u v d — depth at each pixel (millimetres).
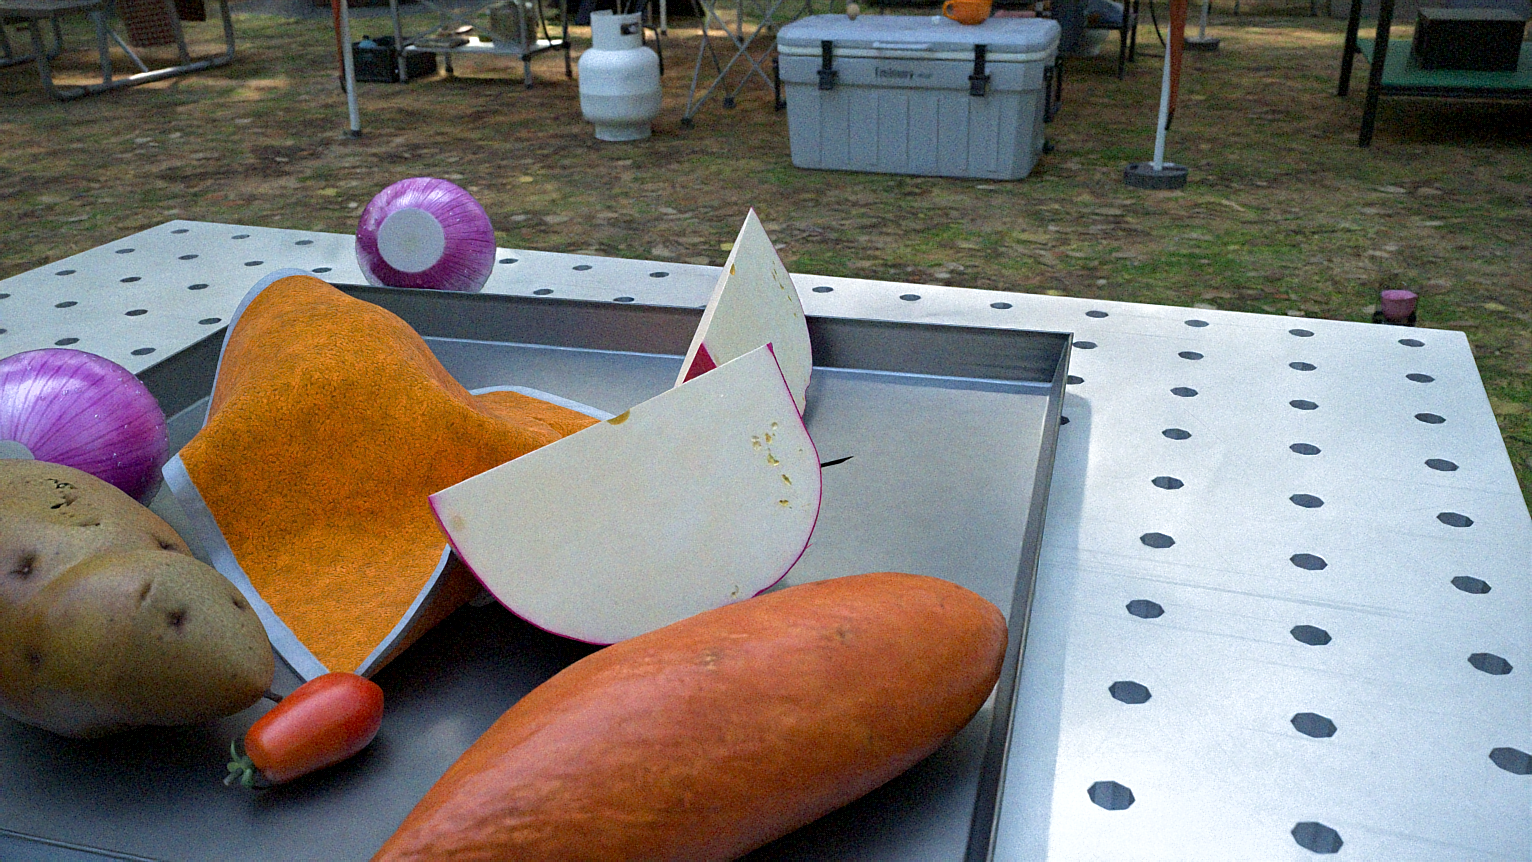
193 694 363
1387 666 411
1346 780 362
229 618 371
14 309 767
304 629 438
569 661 422
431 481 490
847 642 331
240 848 346
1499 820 346
